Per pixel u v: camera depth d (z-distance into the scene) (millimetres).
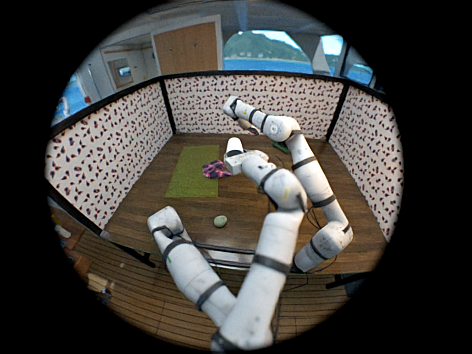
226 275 1236
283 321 923
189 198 959
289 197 282
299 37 2557
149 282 1182
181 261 313
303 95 1199
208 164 1201
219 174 1078
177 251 339
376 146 780
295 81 1133
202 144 1452
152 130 1264
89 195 700
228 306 254
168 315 986
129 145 1001
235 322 180
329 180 1012
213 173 1081
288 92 1208
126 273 1228
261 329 163
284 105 1295
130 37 1444
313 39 2521
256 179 389
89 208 699
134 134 1042
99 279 1155
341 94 1103
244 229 783
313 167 434
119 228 798
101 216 781
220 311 251
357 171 967
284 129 457
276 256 228
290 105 1284
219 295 269
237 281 1192
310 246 486
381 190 724
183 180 1081
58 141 512
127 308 997
